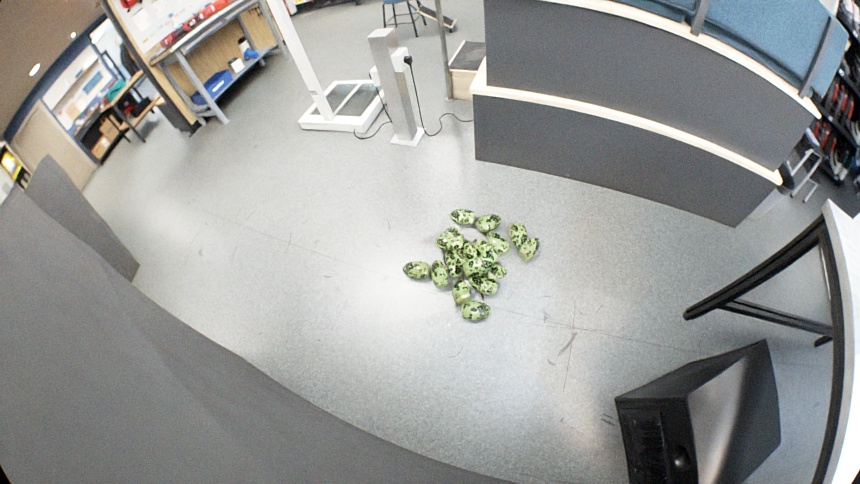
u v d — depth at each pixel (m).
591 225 1.138
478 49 1.613
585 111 0.938
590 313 0.962
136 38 1.213
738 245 0.940
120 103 3.111
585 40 0.729
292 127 1.815
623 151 1.007
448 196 1.314
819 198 0.870
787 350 0.603
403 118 1.395
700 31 0.480
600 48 0.728
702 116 0.714
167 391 0.204
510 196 1.268
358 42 2.430
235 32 2.191
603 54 0.741
